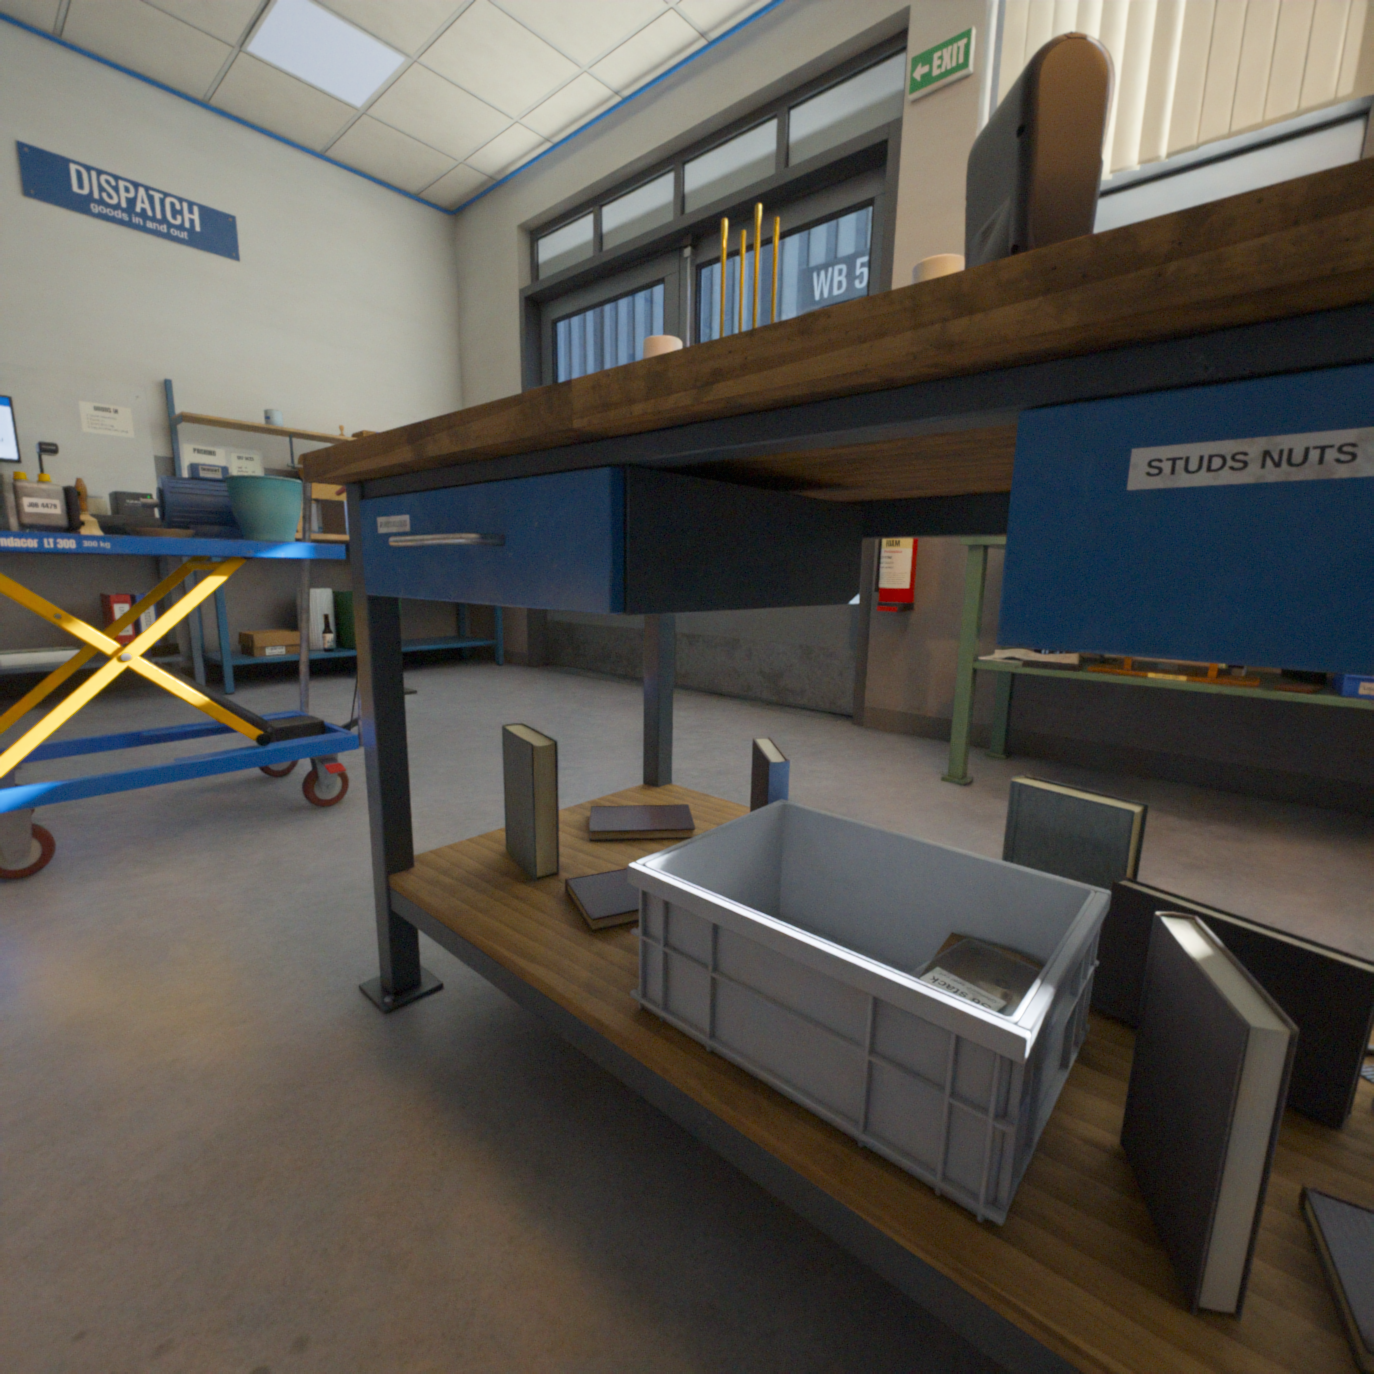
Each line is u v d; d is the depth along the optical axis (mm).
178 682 1685
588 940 881
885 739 2882
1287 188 269
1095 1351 422
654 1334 621
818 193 3086
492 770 2347
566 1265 681
